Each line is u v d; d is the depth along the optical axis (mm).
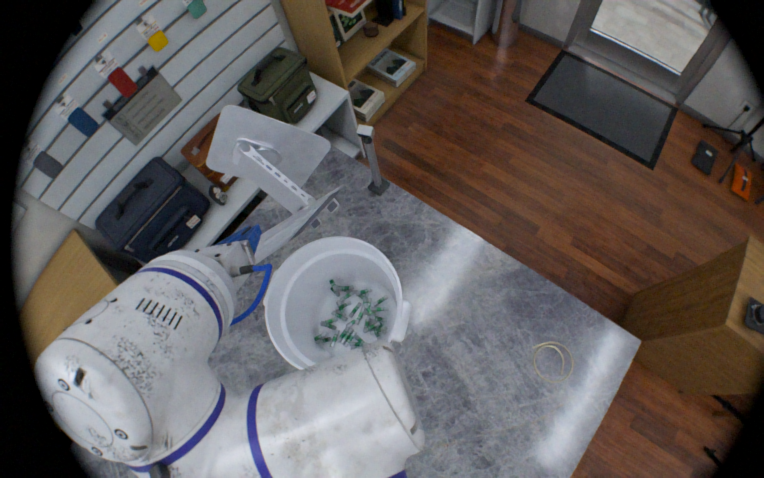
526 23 2428
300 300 920
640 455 1479
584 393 923
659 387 1582
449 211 2002
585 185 2005
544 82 2303
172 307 249
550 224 1932
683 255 1811
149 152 1332
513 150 2122
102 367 181
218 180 1424
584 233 1900
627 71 2306
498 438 900
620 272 1807
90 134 1024
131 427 185
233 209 1459
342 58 1821
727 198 1914
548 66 2359
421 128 2226
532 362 965
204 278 295
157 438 210
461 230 1122
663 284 1505
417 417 276
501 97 2278
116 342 199
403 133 2221
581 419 899
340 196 1198
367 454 243
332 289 1054
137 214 1196
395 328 726
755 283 962
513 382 949
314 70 1805
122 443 190
